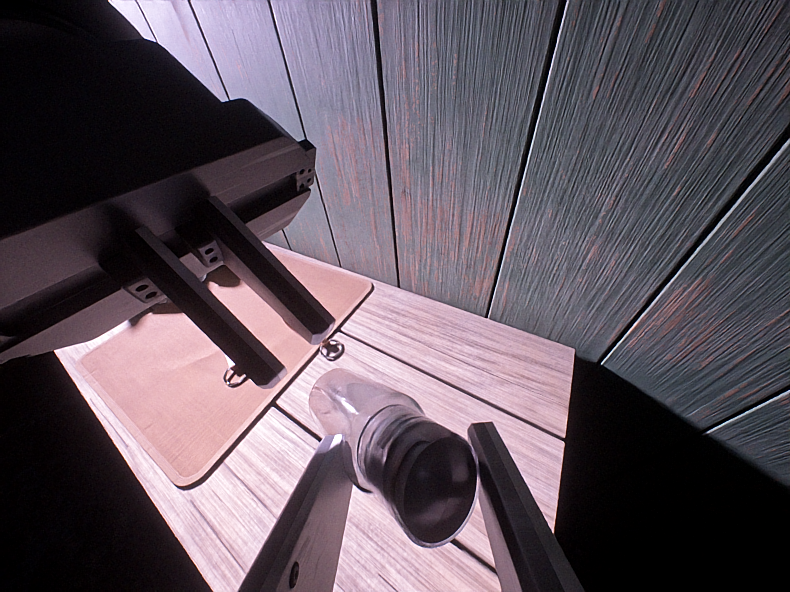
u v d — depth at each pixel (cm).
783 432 25.7
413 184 30.9
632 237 22.6
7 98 6.9
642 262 23.4
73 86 7.7
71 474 102.7
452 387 30.9
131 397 31.8
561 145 21.4
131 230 7.6
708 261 20.9
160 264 7.4
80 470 103.7
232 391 31.4
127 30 9.9
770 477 29.4
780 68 14.2
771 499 31.0
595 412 37.8
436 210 31.4
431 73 23.1
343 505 8.1
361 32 23.9
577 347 32.7
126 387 32.9
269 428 28.1
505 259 30.5
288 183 12.5
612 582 71.8
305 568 5.5
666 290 23.7
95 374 34.8
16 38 7.2
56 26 7.8
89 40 8.3
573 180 22.4
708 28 14.6
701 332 24.2
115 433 28.9
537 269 29.1
